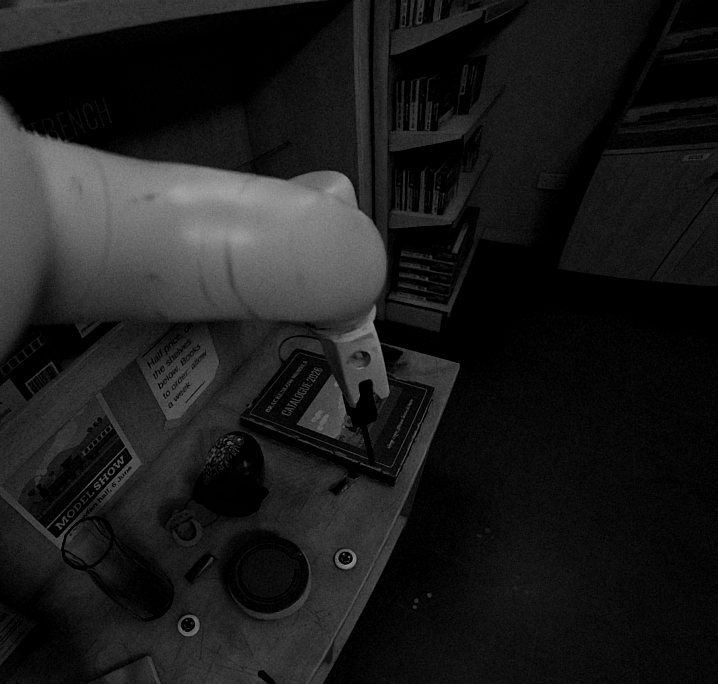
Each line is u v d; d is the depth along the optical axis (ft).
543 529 3.892
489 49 6.117
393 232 6.106
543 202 7.164
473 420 5.129
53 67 1.146
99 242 0.488
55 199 0.430
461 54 6.367
